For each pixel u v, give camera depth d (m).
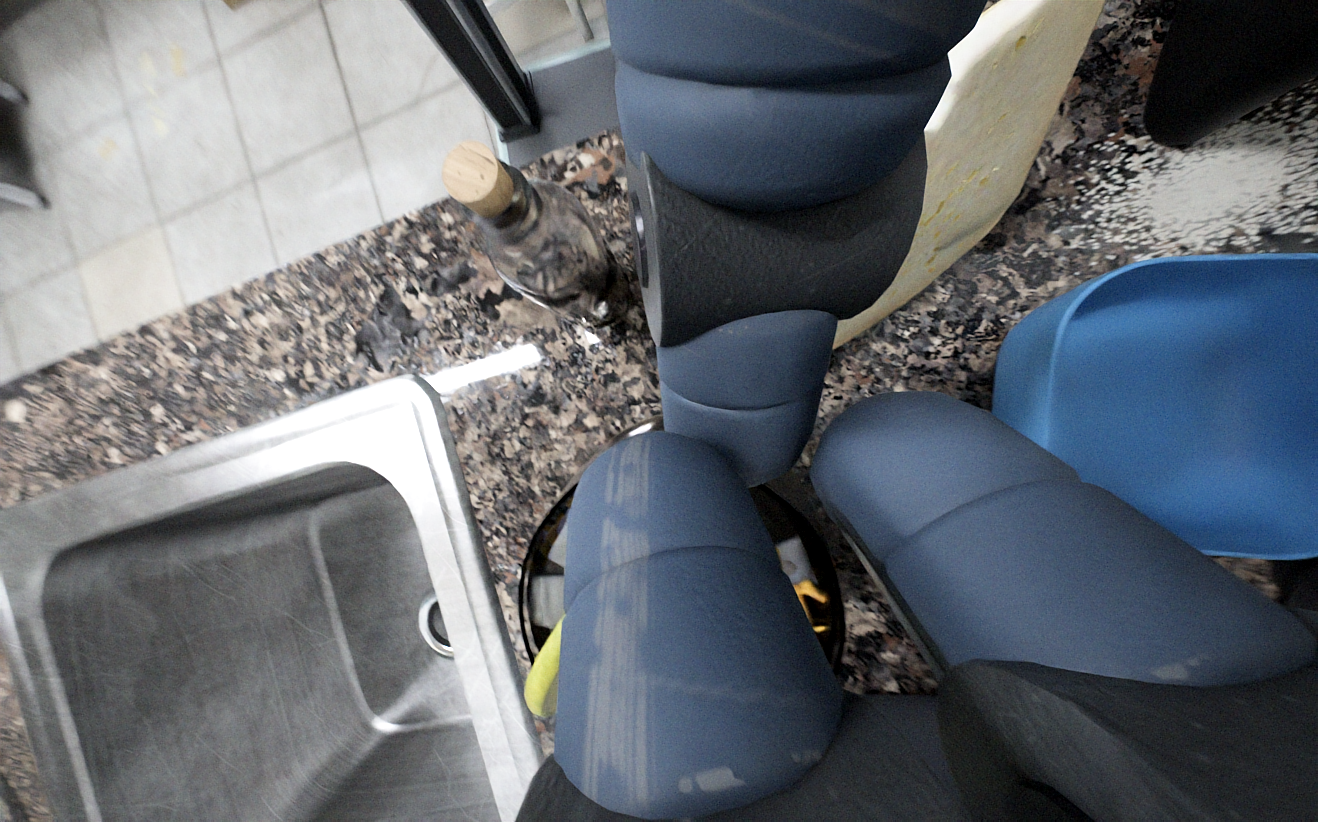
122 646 0.288
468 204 0.090
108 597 0.288
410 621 0.411
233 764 0.324
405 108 1.152
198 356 0.228
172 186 1.300
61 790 0.261
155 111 1.297
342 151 1.192
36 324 1.428
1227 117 0.132
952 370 0.165
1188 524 0.134
